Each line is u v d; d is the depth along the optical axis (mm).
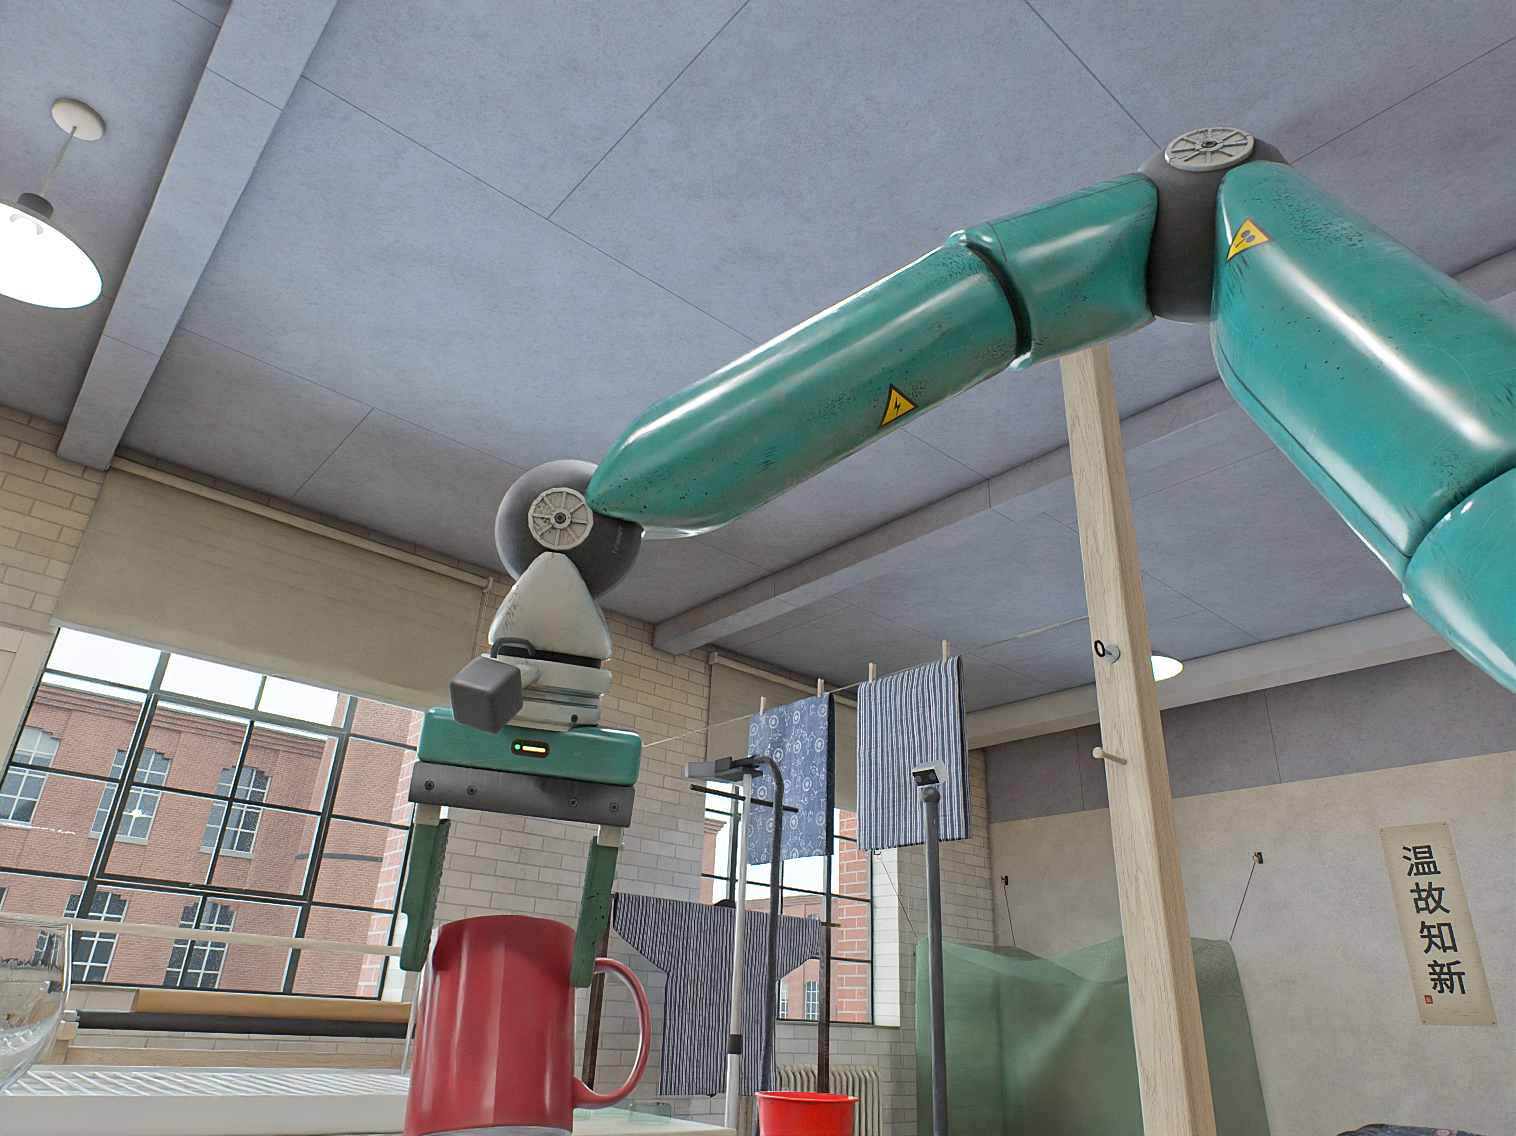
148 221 2448
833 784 2614
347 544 4188
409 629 4255
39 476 3502
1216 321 495
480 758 481
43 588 3409
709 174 2404
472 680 420
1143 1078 1709
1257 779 5350
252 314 2969
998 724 6166
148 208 2582
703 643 5041
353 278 2803
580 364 3132
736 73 2143
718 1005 4256
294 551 4026
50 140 2385
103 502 3604
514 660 482
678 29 2052
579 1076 4174
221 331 3051
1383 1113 4446
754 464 507
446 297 2862
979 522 3718
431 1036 467
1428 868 4613
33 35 2121
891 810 2399
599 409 3361
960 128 2249
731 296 2808
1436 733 4765
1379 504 382
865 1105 5114
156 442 3684
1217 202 499
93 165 2453
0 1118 1092
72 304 2284
